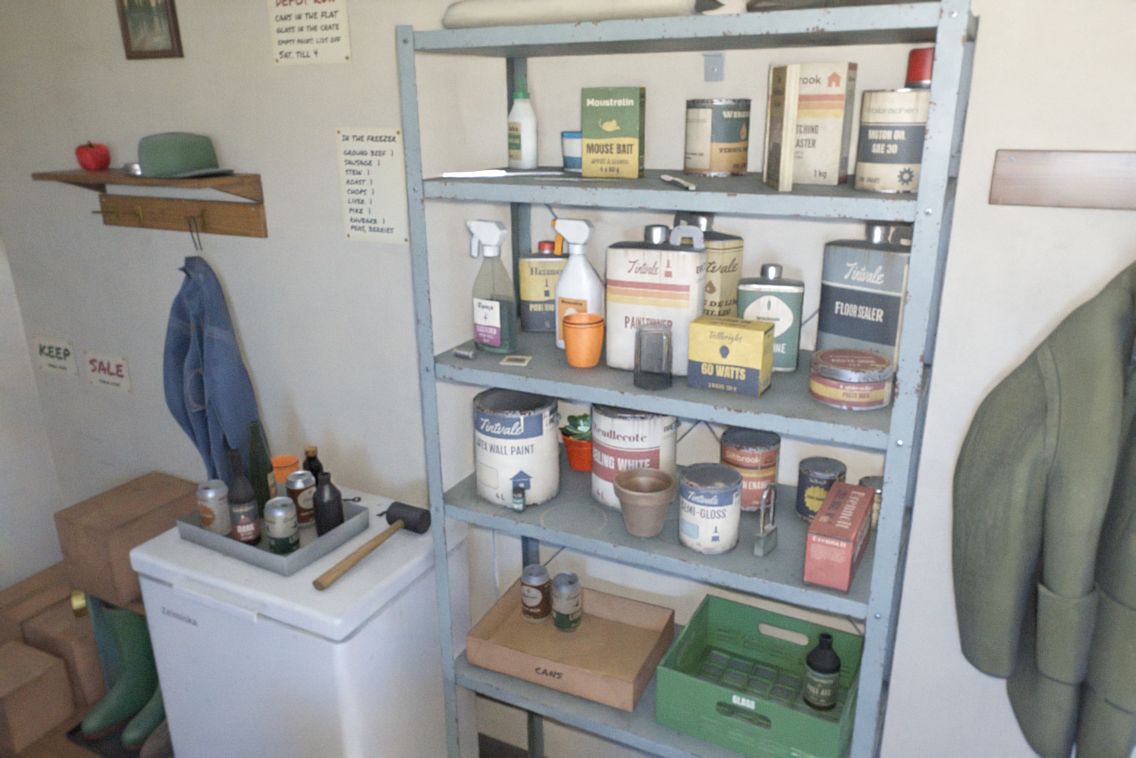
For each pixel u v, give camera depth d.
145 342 2.547
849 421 1.245
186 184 1.987
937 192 1.082
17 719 2.441
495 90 1.771
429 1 1.780
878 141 1.176
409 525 1.928
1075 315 1.334
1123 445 1.360
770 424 1.282
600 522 1.558
